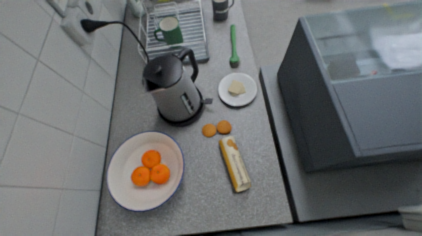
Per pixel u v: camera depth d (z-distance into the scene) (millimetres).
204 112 701
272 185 585
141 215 575
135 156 620
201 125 681
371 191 569
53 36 501
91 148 592
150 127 691
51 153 453
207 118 690
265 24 2100
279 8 2187
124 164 600
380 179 581
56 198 451
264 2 2244
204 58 776
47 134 449
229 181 598
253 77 749
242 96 710
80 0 570
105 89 705
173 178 583
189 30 870
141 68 804
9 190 357
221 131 652
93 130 611
